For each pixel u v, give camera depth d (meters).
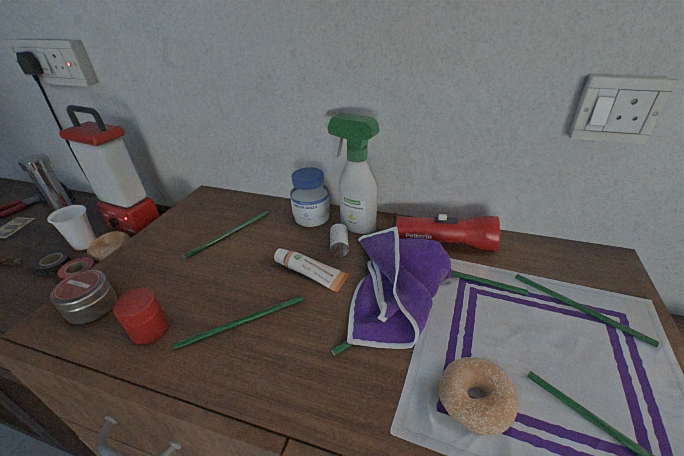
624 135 0.488
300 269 0.566
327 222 0.699
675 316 0.634
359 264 0.595
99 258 0.735
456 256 0.605
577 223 0.612
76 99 0.808
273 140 0.707
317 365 0.442
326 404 0.401
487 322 0.488
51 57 0.722
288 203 0.763
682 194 0.536
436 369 0.432
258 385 0.423
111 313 0.522
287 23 0.570
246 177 0.785
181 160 0.816
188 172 0.831
